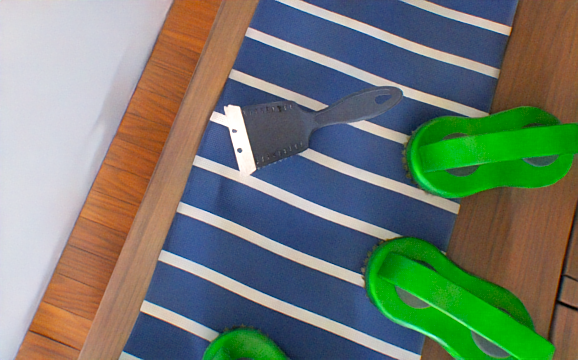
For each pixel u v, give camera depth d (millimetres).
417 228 603
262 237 601
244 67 640
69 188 592
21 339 654
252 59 642
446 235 601
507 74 642
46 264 617
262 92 634
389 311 544
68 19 424
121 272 595
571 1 661
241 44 645
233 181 613
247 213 606
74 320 1419
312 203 609
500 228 606
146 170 1498
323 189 612
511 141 506
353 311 586
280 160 607
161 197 612
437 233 601
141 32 633
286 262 596
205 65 643
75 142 552
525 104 635
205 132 624
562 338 584
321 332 581
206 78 640
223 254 597
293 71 640
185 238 599
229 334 542
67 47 443
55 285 1436
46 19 388
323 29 651
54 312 1423
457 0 658
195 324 582
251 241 600
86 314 1422
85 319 1419
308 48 646
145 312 584
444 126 583
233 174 614
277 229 603
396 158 619
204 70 642
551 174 574
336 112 591
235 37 651
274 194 611
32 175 474
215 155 618
